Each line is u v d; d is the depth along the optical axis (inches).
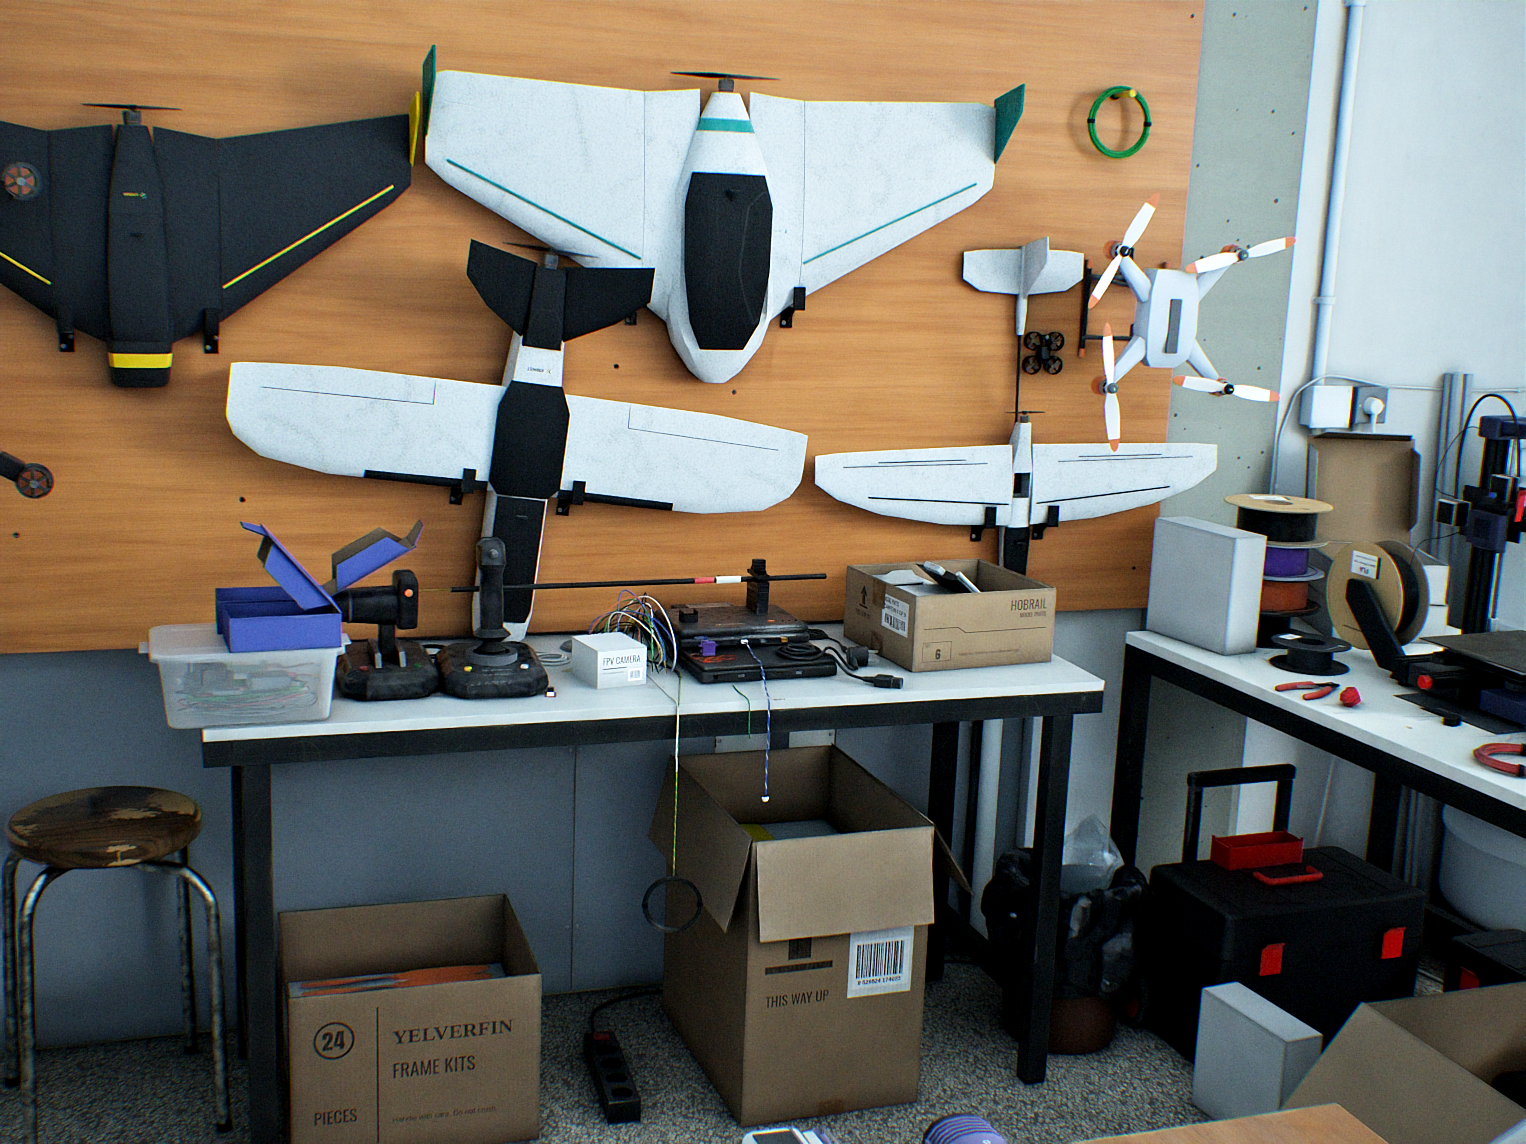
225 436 116.69
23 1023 108.16
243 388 112.89
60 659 120.06
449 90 114.47
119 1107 117.91
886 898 117.42
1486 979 127.08
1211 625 129.93
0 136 107.05
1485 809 102.66
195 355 115.04
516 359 118.60
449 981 123.26
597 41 119.11
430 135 114.52
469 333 120.41
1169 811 147.57
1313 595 139.22
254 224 112.39
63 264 109.21
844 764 133.01
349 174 113.72
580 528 125.77
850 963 118.66
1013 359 133.91
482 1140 114.74
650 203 119.72
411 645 114.40
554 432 119.52
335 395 114.98
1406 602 125.89
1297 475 146.14
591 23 118.73
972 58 127.88
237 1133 115.29
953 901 146.79
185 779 124.43
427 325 119.40
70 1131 114.72
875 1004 120.02
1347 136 139.88
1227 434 141.78
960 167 126.64
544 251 120.89
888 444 132.06
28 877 122.37
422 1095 112.81
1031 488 134.42
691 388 126.26
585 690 113.44
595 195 118.49
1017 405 134.10
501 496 120.21
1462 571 153.65
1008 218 131.38
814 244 124.06
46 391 112.61
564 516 125.21
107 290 110.06
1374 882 132.61
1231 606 128.37
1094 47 130.75
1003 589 130.11
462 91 114.75
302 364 117.31
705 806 122.65
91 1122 115.91
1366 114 141.13
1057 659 126.15
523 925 134.93
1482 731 112.35
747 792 133.86
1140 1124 121.05
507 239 119.92
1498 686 118.91
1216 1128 64.32
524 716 108.09
